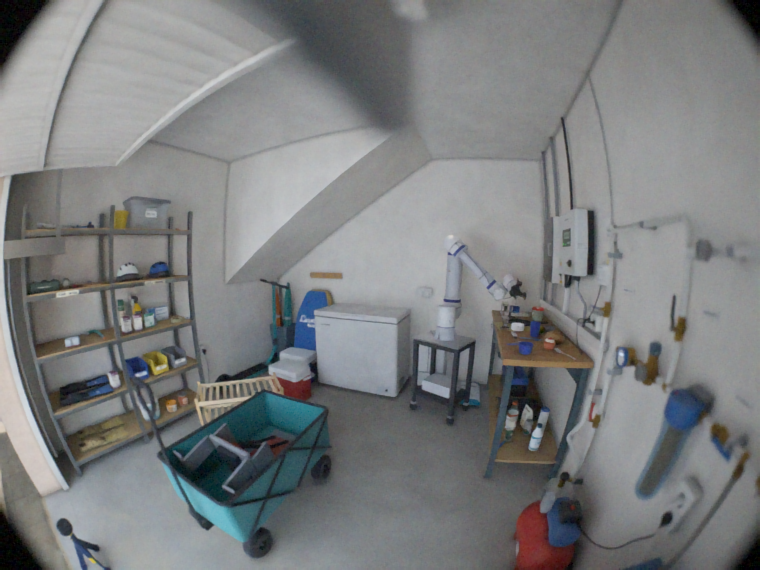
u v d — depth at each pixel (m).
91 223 1.105
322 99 1.574
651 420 0.581
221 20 0.387
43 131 0.294
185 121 1.487
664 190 0.583
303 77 1.284
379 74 0.103
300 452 1.200
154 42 0.344
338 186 2.339
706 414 0.289
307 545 0.935
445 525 1.107
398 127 0.161
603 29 0.569
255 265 2.815
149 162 1.642
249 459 0.990
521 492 1.276
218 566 0.648
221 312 2.697
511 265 2.697
